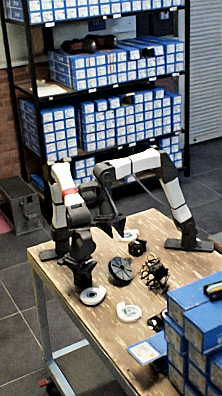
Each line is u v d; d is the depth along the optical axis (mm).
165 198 4292
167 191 1926
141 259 2024
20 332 2862
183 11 4764
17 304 3096
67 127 3742
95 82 3723
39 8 3346
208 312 1245
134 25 4627
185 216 1984
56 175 1811
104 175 1764
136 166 1821
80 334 2816
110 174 1771
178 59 4006
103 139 3944
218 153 5151
